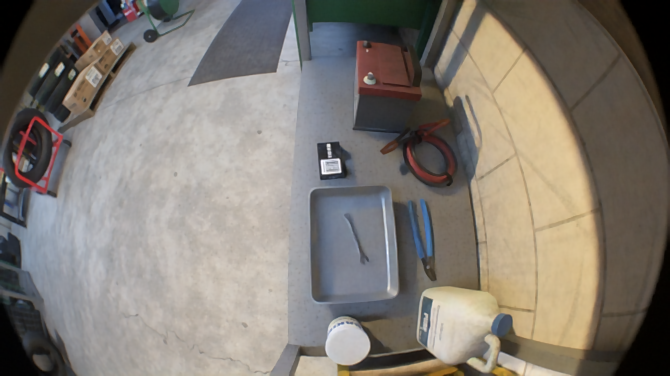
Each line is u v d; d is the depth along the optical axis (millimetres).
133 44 1358
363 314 498
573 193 217
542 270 280
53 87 634
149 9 1058
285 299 669
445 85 740
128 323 577
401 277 530
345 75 782
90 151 943
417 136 641
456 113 689
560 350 122
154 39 1365
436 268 532
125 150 912
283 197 798
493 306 283
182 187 820
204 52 1172
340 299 484
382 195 603
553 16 153
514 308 338
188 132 922
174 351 561
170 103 1009
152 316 610
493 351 215
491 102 479
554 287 229
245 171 838
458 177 626
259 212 779
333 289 522
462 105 640
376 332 478
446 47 668
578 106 180
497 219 479
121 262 687
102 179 851
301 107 727
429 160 648
